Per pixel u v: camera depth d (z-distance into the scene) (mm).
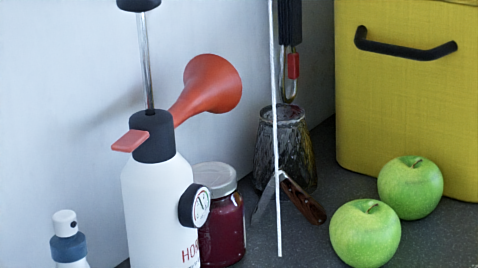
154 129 924
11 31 891
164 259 968
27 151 939
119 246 1086
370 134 1225
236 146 1242
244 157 1263
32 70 922
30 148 941
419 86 1155
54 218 893
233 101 1057
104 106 1017
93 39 983
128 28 1024
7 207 932
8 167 922
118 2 882
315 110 1393
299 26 1223
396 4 1133
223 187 1031
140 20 896
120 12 1008
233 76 1045
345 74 1216
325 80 1400
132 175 944
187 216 945
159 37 1069
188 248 977
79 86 980
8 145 917
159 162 939
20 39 902
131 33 1029
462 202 1179
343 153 1265
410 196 1108
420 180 1107
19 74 910
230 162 1238
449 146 1160
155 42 1065
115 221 1071
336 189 1228
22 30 902
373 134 1222
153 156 936
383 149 1221
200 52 1137
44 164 962
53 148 967
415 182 1106
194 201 945
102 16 987
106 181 1045
